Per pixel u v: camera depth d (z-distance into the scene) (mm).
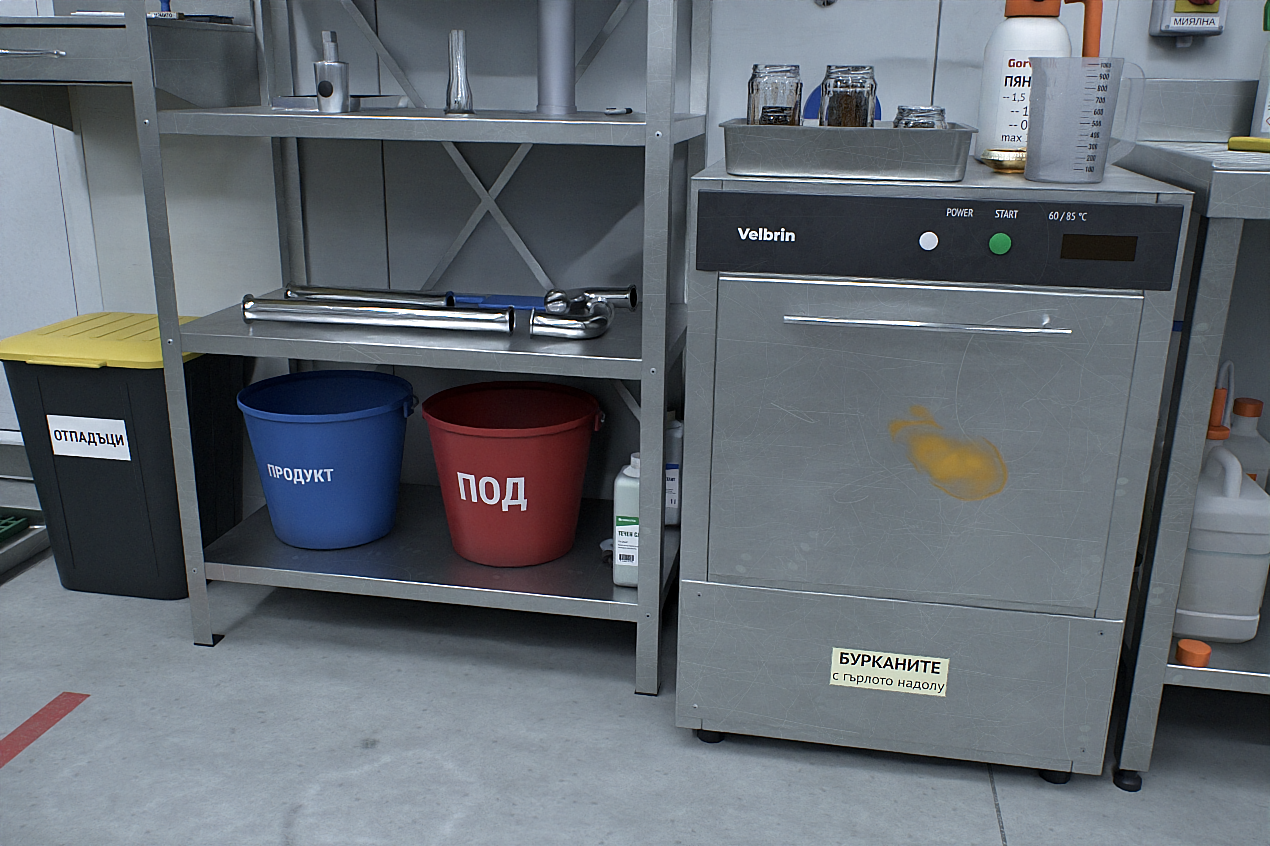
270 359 2305
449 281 2184
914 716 1593
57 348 1984
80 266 2321
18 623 2042
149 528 2079
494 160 2099
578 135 1597
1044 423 1423
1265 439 1986
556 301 1980
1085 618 1506
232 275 2266
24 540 2286
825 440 1483
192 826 1502
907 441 1463
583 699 1820
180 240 2266
